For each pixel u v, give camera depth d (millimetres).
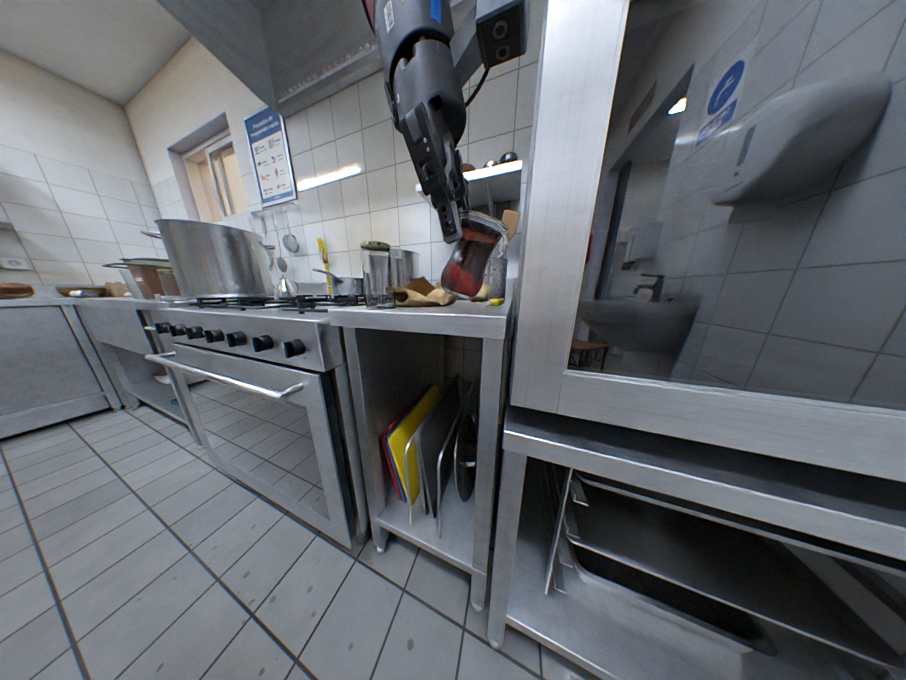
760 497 224
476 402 1049
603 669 385
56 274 1542
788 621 330
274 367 496
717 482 237
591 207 226
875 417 185
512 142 793
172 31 1241
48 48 1324
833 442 198
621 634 423
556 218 237
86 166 1615
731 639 382
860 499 217
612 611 454
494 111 790
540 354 282
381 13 176
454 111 194
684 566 396
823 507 209
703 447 289
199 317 613
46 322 1240
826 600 349
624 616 447
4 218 1258
